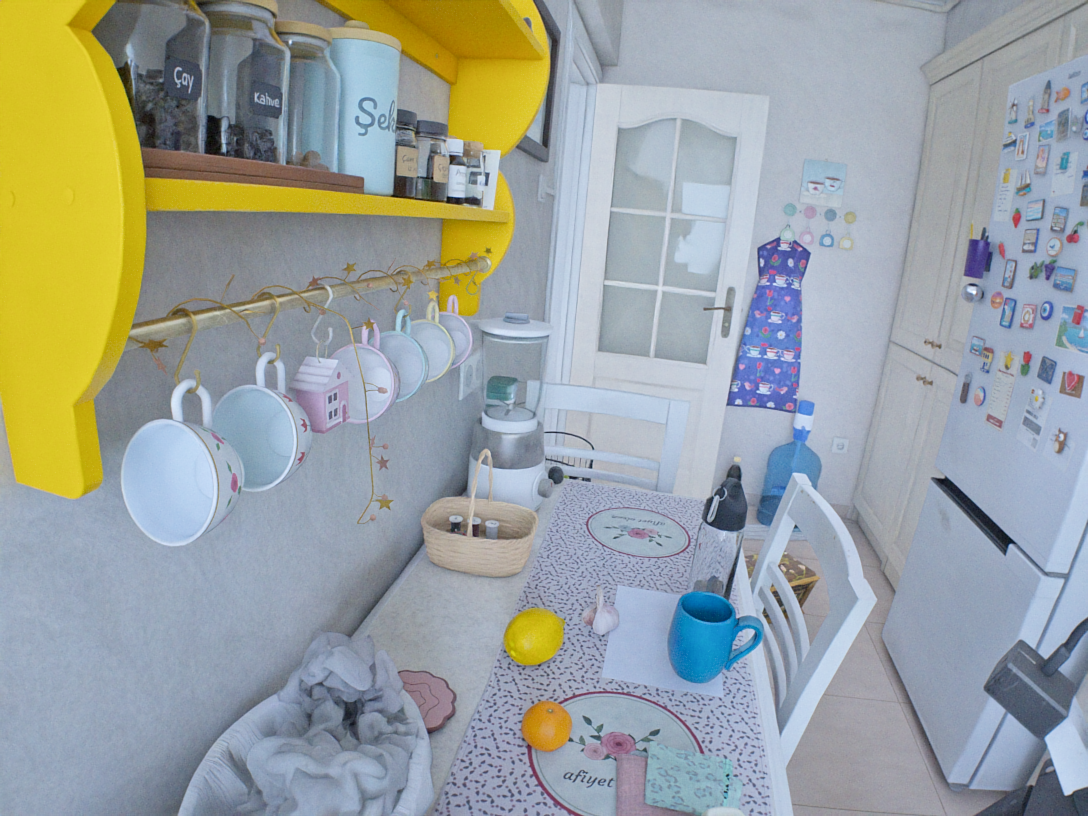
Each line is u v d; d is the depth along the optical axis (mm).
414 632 867
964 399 1675
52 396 307
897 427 2590
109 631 428
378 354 649
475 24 779
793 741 824
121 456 432
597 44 2374
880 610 2282
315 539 762
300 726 595
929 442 2252
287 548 697
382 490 960
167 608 497
